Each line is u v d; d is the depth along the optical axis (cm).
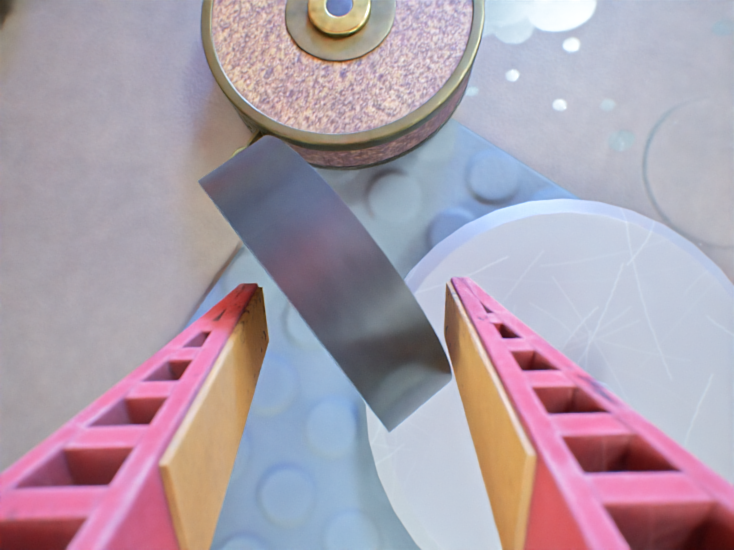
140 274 18.3
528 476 5.3
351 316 7.5
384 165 18.3
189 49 19.4
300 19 16.7
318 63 16.4
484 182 18.3
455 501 15.7
